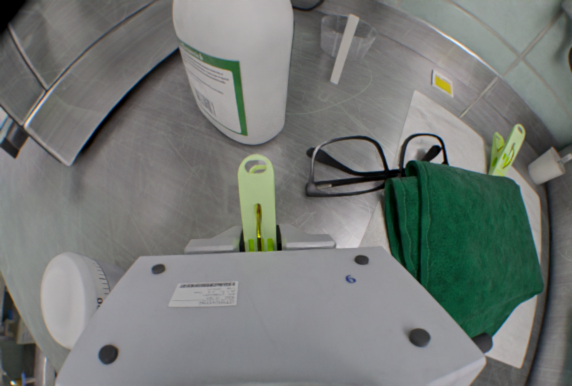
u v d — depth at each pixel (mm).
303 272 84
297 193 176
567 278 175
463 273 147
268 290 73
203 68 108
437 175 153
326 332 57
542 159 211
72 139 124
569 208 195
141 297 63
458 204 152
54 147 106
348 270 87
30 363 486
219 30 77
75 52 69
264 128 159
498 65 201
